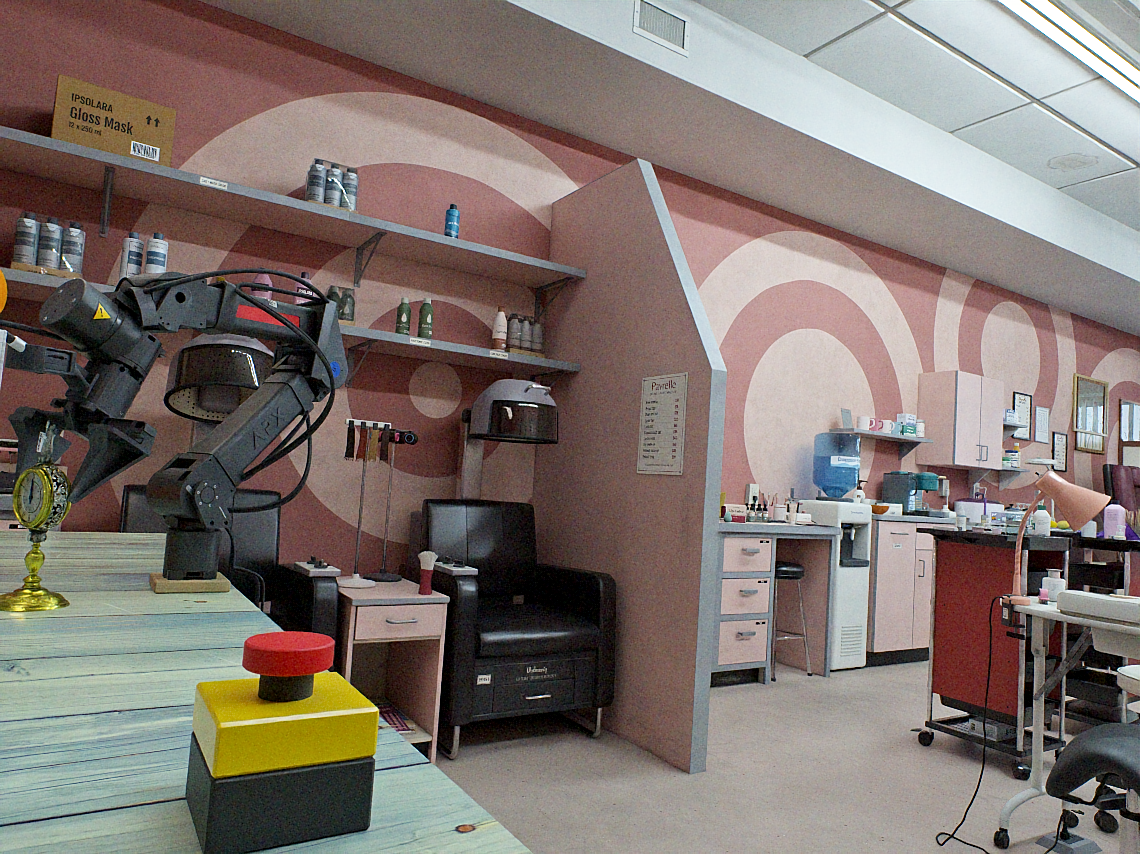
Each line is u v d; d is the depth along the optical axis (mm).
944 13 3288
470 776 2465
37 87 2665
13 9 2633
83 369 815
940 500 5511
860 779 2671
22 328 764
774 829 2223
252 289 2838
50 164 2530
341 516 3200
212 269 2953
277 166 3090
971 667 2980
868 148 3944
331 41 3164
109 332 817
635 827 2175
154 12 2864
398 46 3167
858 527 4546
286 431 3088
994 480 5898
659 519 2870
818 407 4823
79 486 777
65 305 792
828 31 3467
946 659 3067
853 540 4566
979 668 2954
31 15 2660
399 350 3197
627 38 3115
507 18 2925
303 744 327
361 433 2661
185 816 343
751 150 3904
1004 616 2236
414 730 2535
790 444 4678
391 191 3345
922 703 3760
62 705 482
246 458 985
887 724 3361
